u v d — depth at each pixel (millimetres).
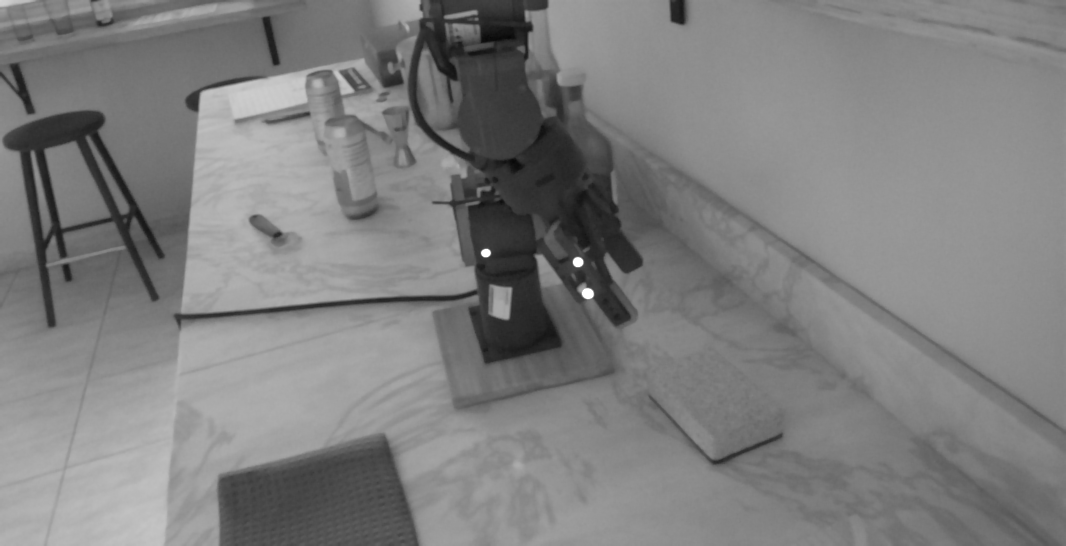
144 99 3276
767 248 820
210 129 1688
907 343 652
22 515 2024
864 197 692
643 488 654
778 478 645
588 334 833
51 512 2020
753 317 844
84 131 2754
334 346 898
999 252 568
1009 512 587
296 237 1149
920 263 645
